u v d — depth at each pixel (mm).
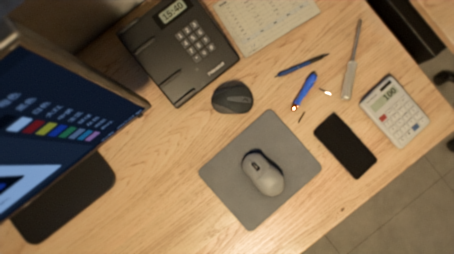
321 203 724
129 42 671
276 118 727
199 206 725
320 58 727
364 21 739
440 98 732
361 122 730
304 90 716
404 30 1149
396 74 734
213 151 729
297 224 723
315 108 732
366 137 729
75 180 716
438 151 1454
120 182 728
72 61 350
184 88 709
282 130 726
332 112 731
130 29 666
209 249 721
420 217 1444
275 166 724
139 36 672
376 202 1447
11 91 320
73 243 723
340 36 738
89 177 716
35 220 713
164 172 728
